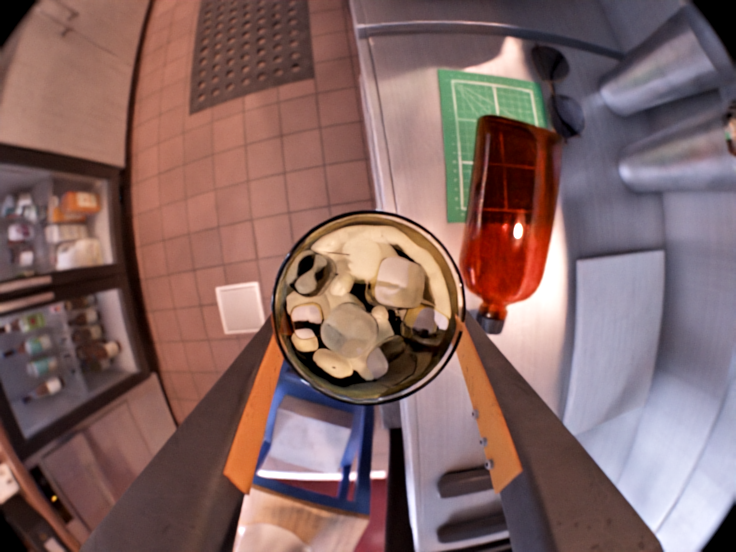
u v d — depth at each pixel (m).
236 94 0.977
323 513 0.472
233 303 1.107
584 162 0.264
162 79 0.979
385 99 0.270
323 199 1.033
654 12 0.134
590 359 0.286
